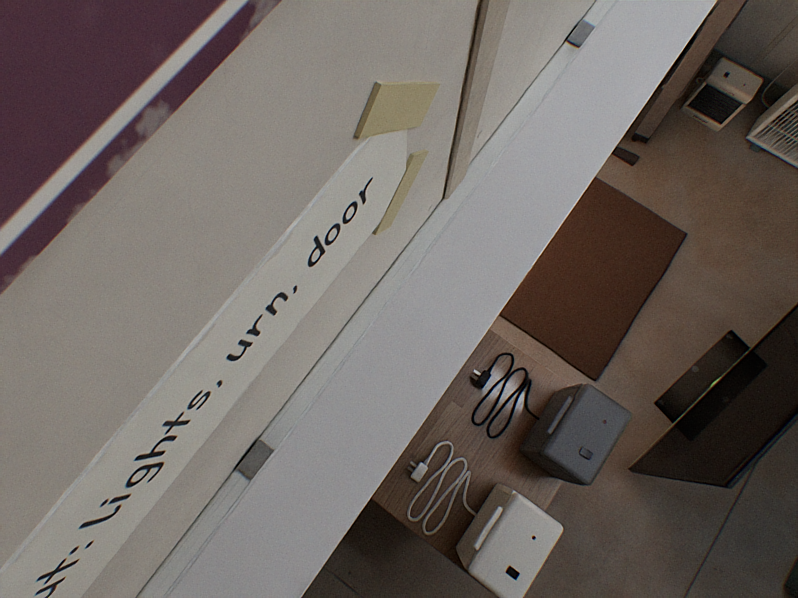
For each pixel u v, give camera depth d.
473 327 0.319
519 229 0.336
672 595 1.763
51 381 0.112
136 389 0.146
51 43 0.059
